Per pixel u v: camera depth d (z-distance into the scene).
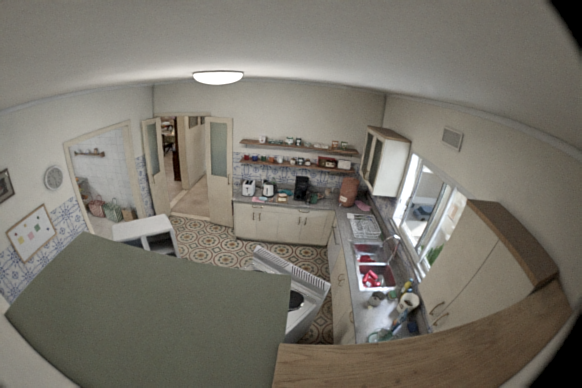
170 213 4.519
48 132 1.565
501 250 0.561
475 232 0.787
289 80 3.053
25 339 0.186
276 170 3.742
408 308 1.431
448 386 0.165
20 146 1.221
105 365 0.246
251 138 3.563
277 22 0.288
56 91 1.107
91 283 0.453
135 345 0.322
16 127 1.126
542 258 0.350
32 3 0.056
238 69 1.375
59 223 1.818
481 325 0.285
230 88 3.253
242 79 3.152
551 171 0.413
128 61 0.598
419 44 0.253
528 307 0.231
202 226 4.193
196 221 4.331
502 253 0.549
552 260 0.302
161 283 0.512
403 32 0.223
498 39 0.099
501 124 0.825
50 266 0.454
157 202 3.904
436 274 1.044
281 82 3.116
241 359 0.336
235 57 0.754
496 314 0.291
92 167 3.847
